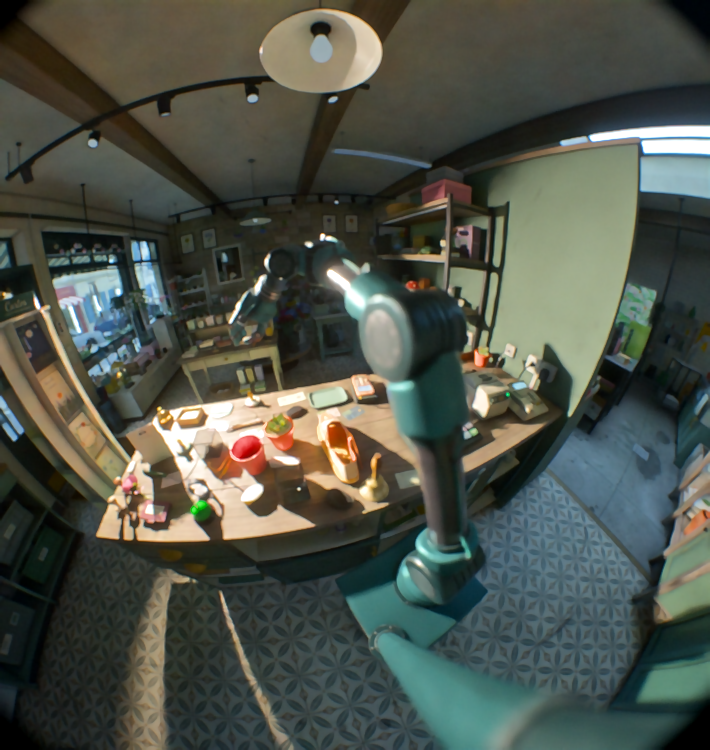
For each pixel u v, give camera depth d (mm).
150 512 408
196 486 533
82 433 447
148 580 678
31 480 577
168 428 754
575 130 534
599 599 387
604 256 438
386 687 378
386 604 350
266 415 850
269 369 3064
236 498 517
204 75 460
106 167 825
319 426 765
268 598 779
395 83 763
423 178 2356
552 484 1204
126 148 663
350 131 1471
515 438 654
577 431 1610
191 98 608
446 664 67
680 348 1377
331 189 3408
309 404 911
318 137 1352
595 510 876
